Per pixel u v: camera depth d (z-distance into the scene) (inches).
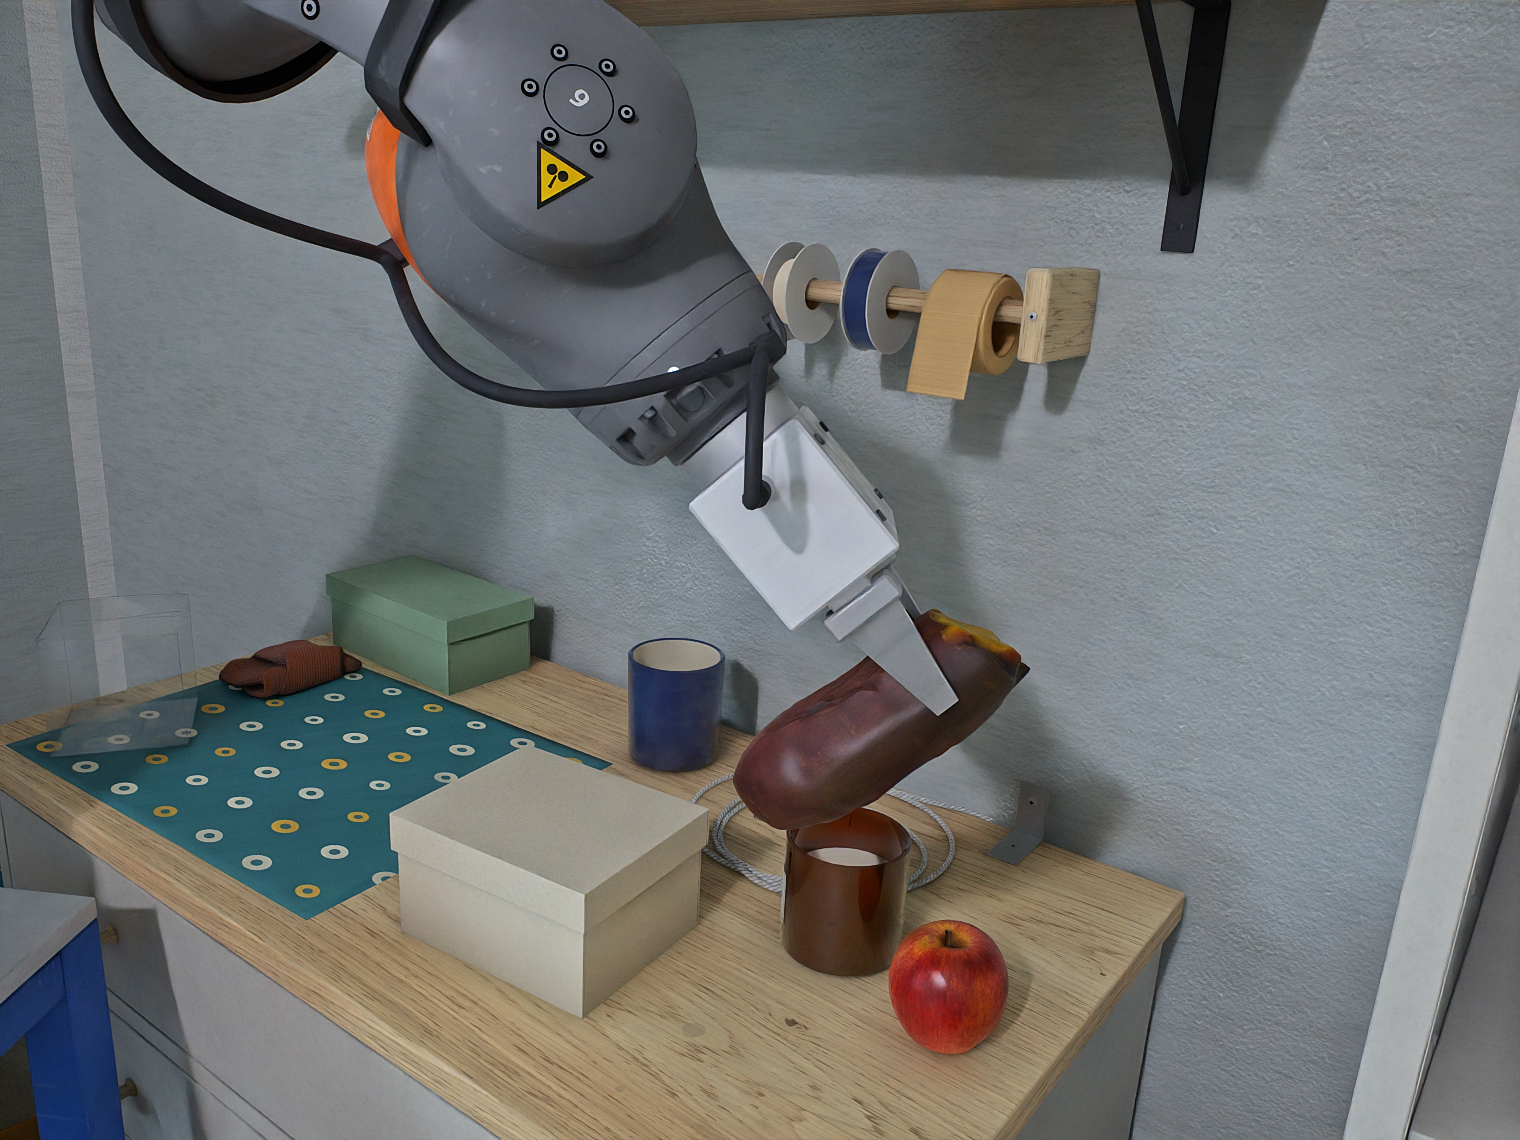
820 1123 25.12
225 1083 34.38
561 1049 26.86
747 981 29.56
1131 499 33.89
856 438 38.88
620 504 45.71
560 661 49.55
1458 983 19.93
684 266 19.75
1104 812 36.36
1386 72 28.16
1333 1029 33.54
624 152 18.03
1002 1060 27.30
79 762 38.43
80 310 66.84
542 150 17.59
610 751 41.30
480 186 17.66
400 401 52.28
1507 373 27.95
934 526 37.83
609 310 19.50
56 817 36.14
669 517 44.37
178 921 33.86
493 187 17.66
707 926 31.70
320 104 51.42
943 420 36.89
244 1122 34.07
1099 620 35.20
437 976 29.09
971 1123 25.35
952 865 35.32
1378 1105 16.62
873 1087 26.24
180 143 58.28
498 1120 25.35
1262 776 33.28
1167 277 32.07
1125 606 34.64
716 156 39.87
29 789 36.95
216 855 33.64
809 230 38.33
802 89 37.45
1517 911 22.17
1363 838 32.01
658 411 20.05
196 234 59.05
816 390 39.41
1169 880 35.55
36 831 38.77
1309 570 31.45
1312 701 32.08
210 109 56.25
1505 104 26.93
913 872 34.83
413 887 30.07
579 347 19.86
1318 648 31.71
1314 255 29.86
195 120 57.15
